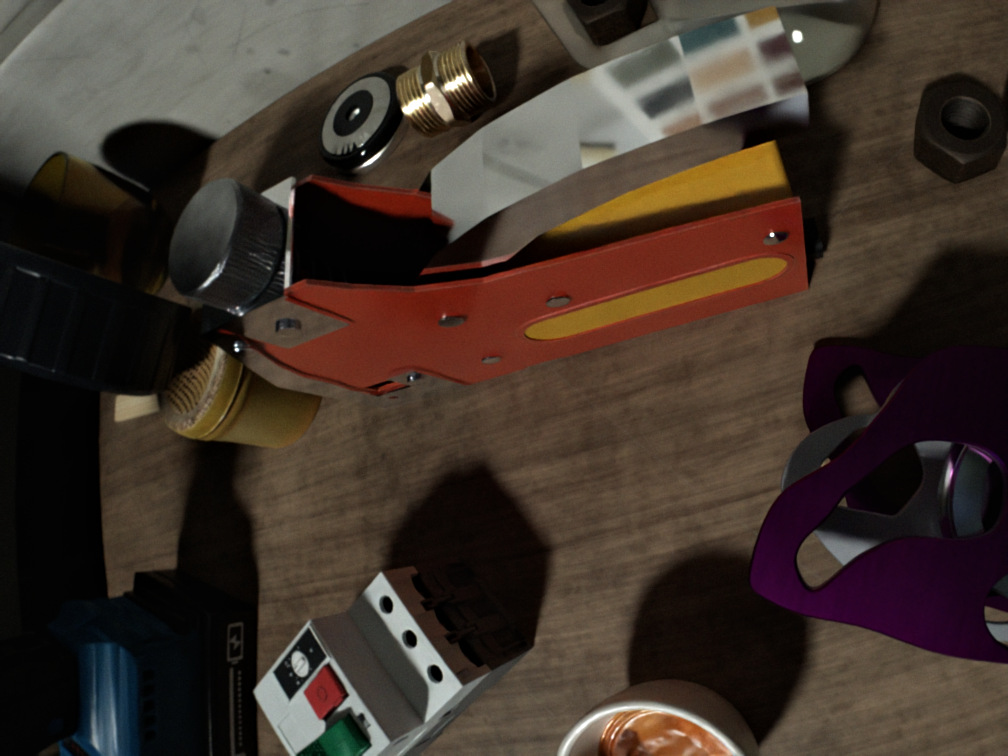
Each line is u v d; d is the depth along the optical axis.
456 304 0.148
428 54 0.223
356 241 0.153
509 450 0.214
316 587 0.212
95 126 0.233
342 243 0.151
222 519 0.227
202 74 0.246
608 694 0.188
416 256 0.136
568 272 0.148
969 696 0.172
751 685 0.183
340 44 0.277
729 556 0.195
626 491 0.204
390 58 0.274
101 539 0.469
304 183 0.121
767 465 0.200
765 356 0.209
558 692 0.191
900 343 0.203
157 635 0.166
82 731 0.130
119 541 0.236
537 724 0.189
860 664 0.180
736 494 0.199
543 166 0.115
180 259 0.103
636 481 0.205
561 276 0.150
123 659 0.146
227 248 0.101
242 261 0.105
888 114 0.224
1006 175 0.212
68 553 0.475
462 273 0.139
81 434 0.525
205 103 0.265
